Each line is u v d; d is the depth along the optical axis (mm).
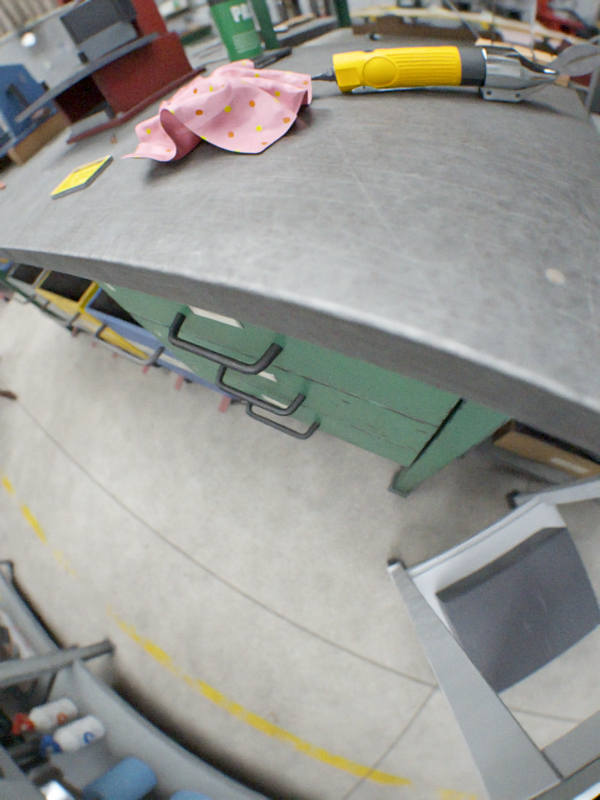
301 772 568
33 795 175
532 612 421
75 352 1428
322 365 288
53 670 588
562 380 96
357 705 646
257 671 745
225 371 451
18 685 668
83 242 214
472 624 447
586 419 98
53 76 2392
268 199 172
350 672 695
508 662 394
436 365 127
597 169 132
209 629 824
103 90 324
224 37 340
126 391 1239
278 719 667
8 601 867
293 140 200
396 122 186
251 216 168
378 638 721
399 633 713
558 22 682
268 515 928
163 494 1030
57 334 1537
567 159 140
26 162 570
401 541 814
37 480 1192
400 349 131
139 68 337
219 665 771
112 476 1104
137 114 378
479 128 168
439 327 116
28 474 1219
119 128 365
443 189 146
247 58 378
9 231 312
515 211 130
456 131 170
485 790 56
